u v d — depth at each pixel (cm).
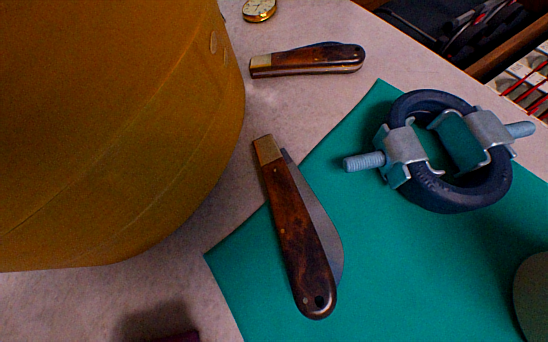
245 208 12.5
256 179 13.2
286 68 15.7
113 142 6.4
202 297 10.8
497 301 8.2
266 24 20.6
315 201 11.0
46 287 12.8
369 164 10.3
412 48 15.4
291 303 9.8
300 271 9.1
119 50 5.5
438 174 8.9
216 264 11.3
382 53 15.8
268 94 16.2
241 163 13.9
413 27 23.9
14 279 13.6
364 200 11.2
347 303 9.4
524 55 23.2
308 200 11.1
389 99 13.7
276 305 9.9
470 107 9.8
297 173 11.9
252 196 12.8
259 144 12.6
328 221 10.4
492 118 9.1
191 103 8.9
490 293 8.4
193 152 10.2
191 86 8.5
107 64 5.3
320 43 16.5
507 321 7.9
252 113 15.6
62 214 6.5
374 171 11.8
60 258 8.3
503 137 8.6
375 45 16.3
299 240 9.7
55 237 7.0
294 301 8.9
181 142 9.2
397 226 10.3
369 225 10.6
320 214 10.6
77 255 8.8
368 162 10.3
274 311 9.8
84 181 6.3
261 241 11.4
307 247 9.5
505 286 8.4
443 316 8.4
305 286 8.8
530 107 18.1
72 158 5.6
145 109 6.9
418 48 15.3
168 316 10.7
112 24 5.1
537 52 21.2
